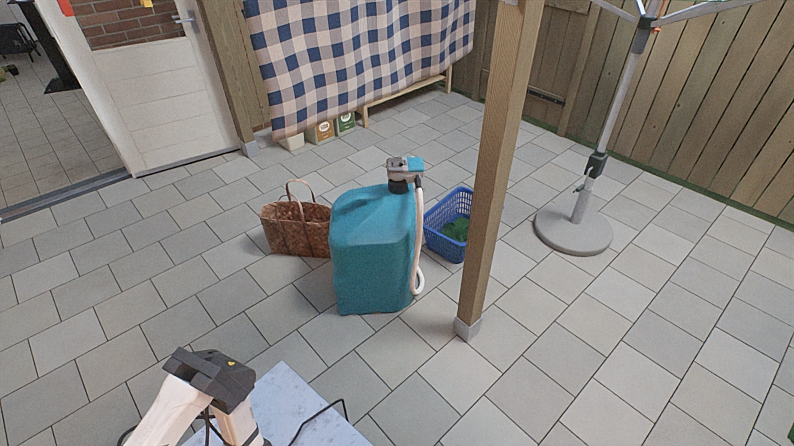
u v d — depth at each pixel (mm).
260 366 1997
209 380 619
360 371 1979
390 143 3591
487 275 1832
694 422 1801
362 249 1895
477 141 3622
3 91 4388
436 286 2382
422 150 3505
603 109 3303
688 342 2102
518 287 2374
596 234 2609
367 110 4072
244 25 3220
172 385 624
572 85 3382
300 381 1102
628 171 3271
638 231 2737
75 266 2493
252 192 3053
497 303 2287
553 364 2009
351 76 821
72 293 2334
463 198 3003
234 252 2582
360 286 2067
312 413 1038
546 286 2379
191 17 2777
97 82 2703
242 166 3314
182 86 2991
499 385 1927
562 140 3636
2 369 1982
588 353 2055
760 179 2737
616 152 3386
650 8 1829
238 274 2443
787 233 2726
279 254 2570
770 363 2015
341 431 1005
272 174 3230
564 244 2562
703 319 2209
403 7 851
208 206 2927
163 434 592
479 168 1460
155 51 2782
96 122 3871
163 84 2918
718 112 2740
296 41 708
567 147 3547
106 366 1996
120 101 2834
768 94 2509
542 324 2184
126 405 1852
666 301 2299
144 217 2836
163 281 2401
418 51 922
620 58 3036
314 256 2528
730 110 2687
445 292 2344
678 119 2936
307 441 987
